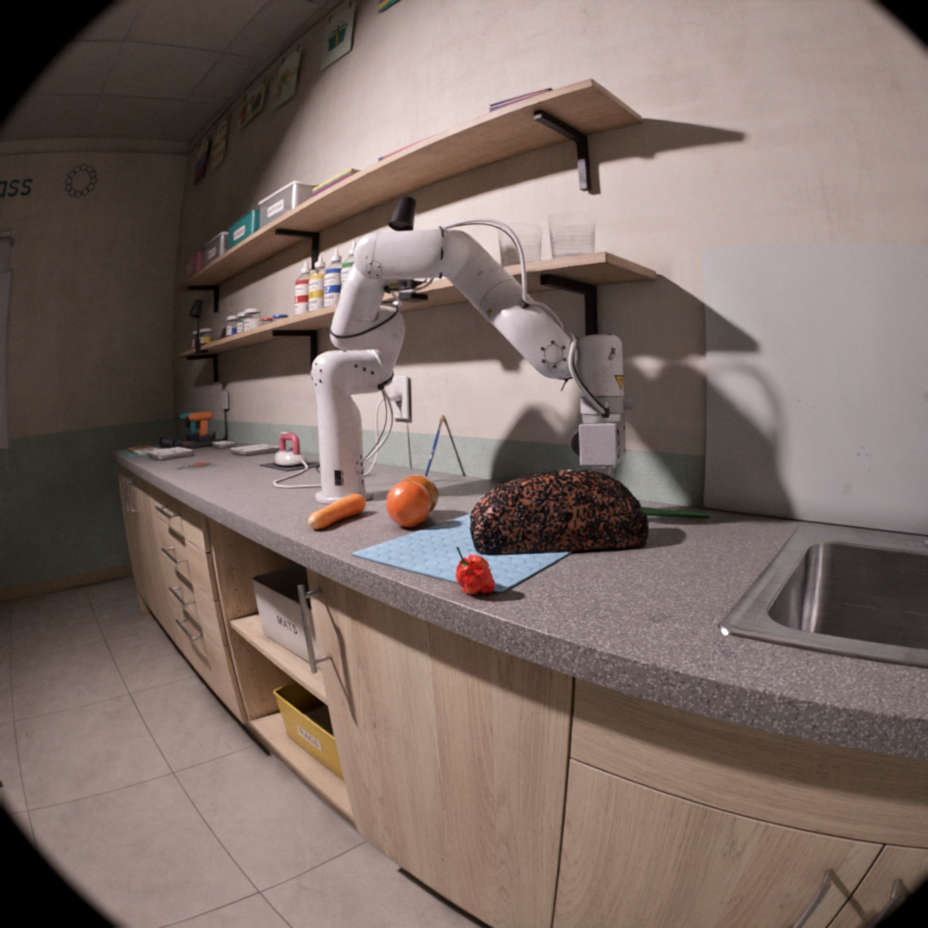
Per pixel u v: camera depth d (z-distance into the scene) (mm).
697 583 631
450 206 1351
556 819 600
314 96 1766
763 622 499
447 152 1148
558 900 619
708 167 895
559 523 773
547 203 1156
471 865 745
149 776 1227
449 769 731
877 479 769
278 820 1175
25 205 2063
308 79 1796
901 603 653
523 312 849
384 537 868
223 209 2414
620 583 649
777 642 453
